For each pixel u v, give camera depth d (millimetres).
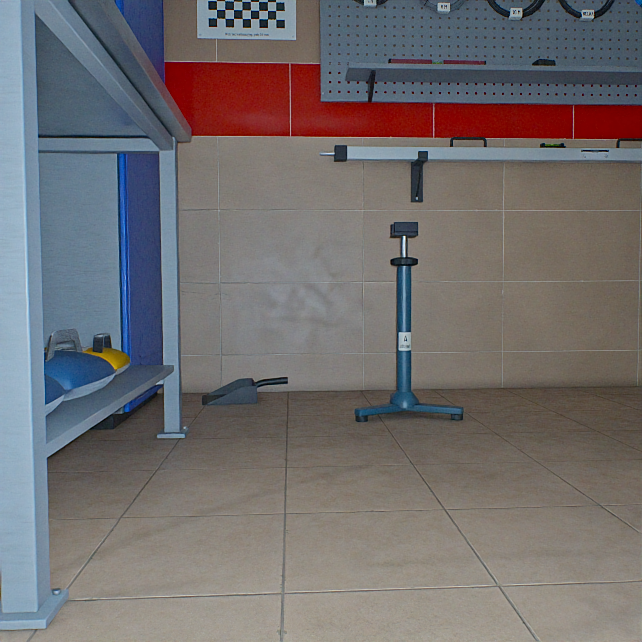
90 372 1232
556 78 2492
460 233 2582
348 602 821
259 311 2549
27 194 758
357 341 2578
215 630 755
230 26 2489
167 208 1742
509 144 2577
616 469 1422
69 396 1162
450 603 817
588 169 2600
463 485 1312
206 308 2537
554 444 1657
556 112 2582
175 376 1765
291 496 1248
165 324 1757
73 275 1836
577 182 2600
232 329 2547
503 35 2537
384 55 2531
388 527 1081
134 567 930
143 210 2070
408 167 2557
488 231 2588
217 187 2517
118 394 1249
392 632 748
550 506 1181
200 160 2508
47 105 1442
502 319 2609
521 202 2591
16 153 749
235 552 981
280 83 2512
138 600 830
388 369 2591
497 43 2538
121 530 1075
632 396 2398
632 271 2631
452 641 728
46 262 1830
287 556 965
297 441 1708
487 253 2592
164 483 1339
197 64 2490
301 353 2567
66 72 1228
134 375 1536
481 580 881
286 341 2561
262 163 2523
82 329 1845
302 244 2547
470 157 2479
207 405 2262
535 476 1373
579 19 2536
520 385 2626
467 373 2611
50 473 1418
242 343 2552
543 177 2591
